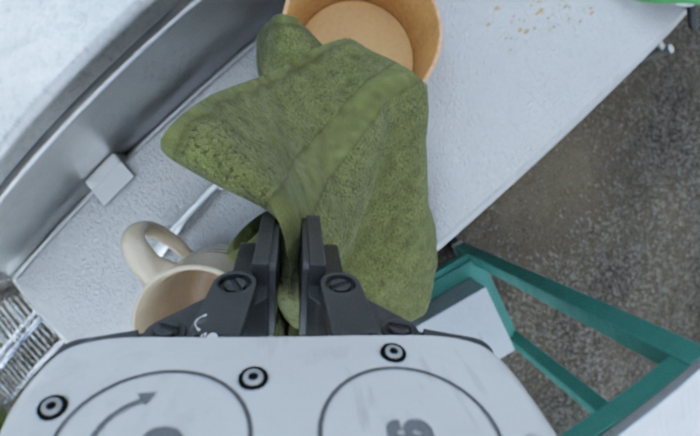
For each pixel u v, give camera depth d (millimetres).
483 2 326
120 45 205
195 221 321
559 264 1332
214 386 59
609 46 343
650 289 1389
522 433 57
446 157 338
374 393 62
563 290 662
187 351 67
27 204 257
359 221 209
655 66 1296
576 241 1330
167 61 257
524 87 338
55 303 315
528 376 1367
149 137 328
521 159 345
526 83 338
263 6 292
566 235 1323
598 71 344
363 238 297
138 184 313
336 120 224
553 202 1305
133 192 313
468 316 972
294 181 159
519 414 61
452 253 1285
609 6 339
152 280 226
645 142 1322
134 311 226
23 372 1174
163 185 315
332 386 62
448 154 337
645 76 1296
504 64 334
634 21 343
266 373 63
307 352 71
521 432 58
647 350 451
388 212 295
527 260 1317
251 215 325
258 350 70
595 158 1305
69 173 274
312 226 133
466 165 340
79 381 56
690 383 357
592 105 367
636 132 1313
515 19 331
